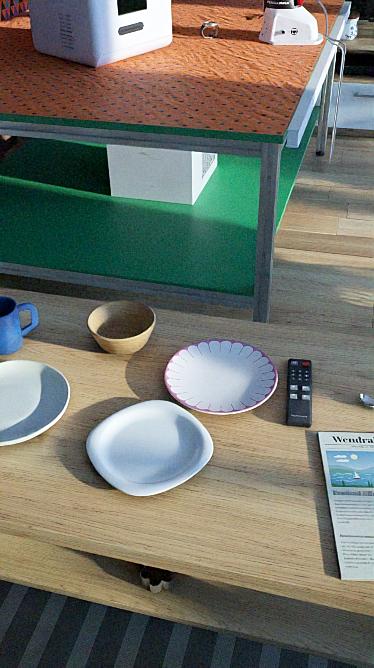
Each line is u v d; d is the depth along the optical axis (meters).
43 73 1.986
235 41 2.251
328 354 1.289
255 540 0.950
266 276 1.782
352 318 2.118
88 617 1.312
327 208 2.754
